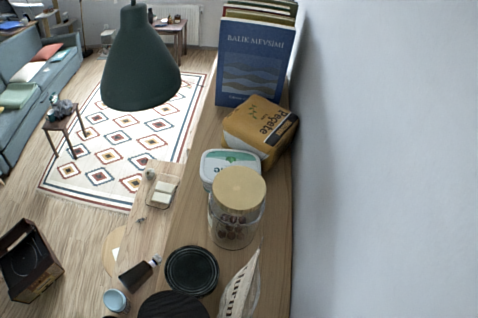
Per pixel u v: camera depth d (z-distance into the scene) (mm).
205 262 418
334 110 360
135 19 386
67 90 2942
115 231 1285
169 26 3007
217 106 695
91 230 1909
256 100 590
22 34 2376
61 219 1909
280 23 563
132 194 2161
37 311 1360
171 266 406
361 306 196
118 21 3336
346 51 324
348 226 266
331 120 369
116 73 429
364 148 255
